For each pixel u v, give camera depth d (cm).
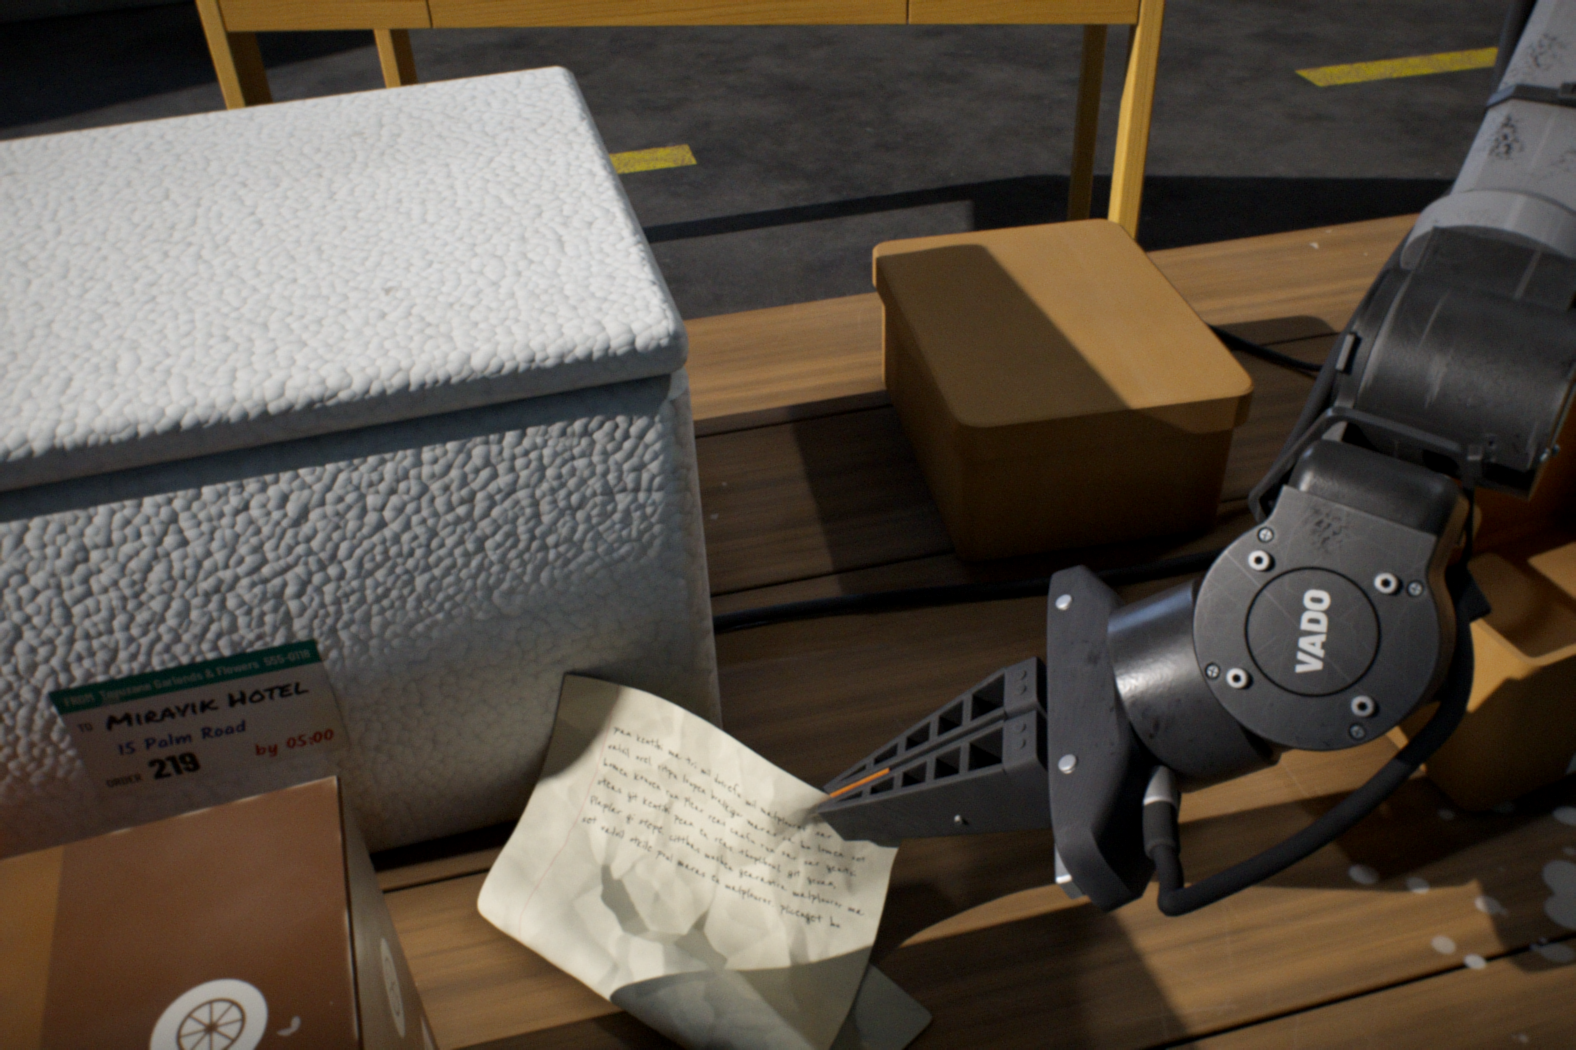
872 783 46.0
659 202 291.5
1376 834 53.6
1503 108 39.4
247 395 41.6
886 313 77.8
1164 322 68.9
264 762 49.7
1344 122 315.5
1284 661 32.6
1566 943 49.2
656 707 51.5
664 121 329.8
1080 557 68.2
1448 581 37.1
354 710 49.5
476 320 44.7
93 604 43.9
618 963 48.2
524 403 44.7
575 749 52.8
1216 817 54.6
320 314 45.4
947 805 44.1
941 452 68.6
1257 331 85.7
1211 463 66.4
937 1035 47.3
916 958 49.8
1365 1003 47.6
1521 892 51.1
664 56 369.0
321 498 43.9
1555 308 35.6
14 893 35.2
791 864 49.8
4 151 58.9
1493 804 53.8
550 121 59.0
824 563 68.5
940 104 332.6
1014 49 363.9
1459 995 47.7
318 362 42.8
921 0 171.8
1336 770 56.3
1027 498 65.7
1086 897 51.7
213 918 34.5
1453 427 36.1
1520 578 65.0
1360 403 37.4
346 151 57.1
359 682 48.8
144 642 45.3
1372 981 48.3
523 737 52.6
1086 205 246.6
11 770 46.8
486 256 48.5
